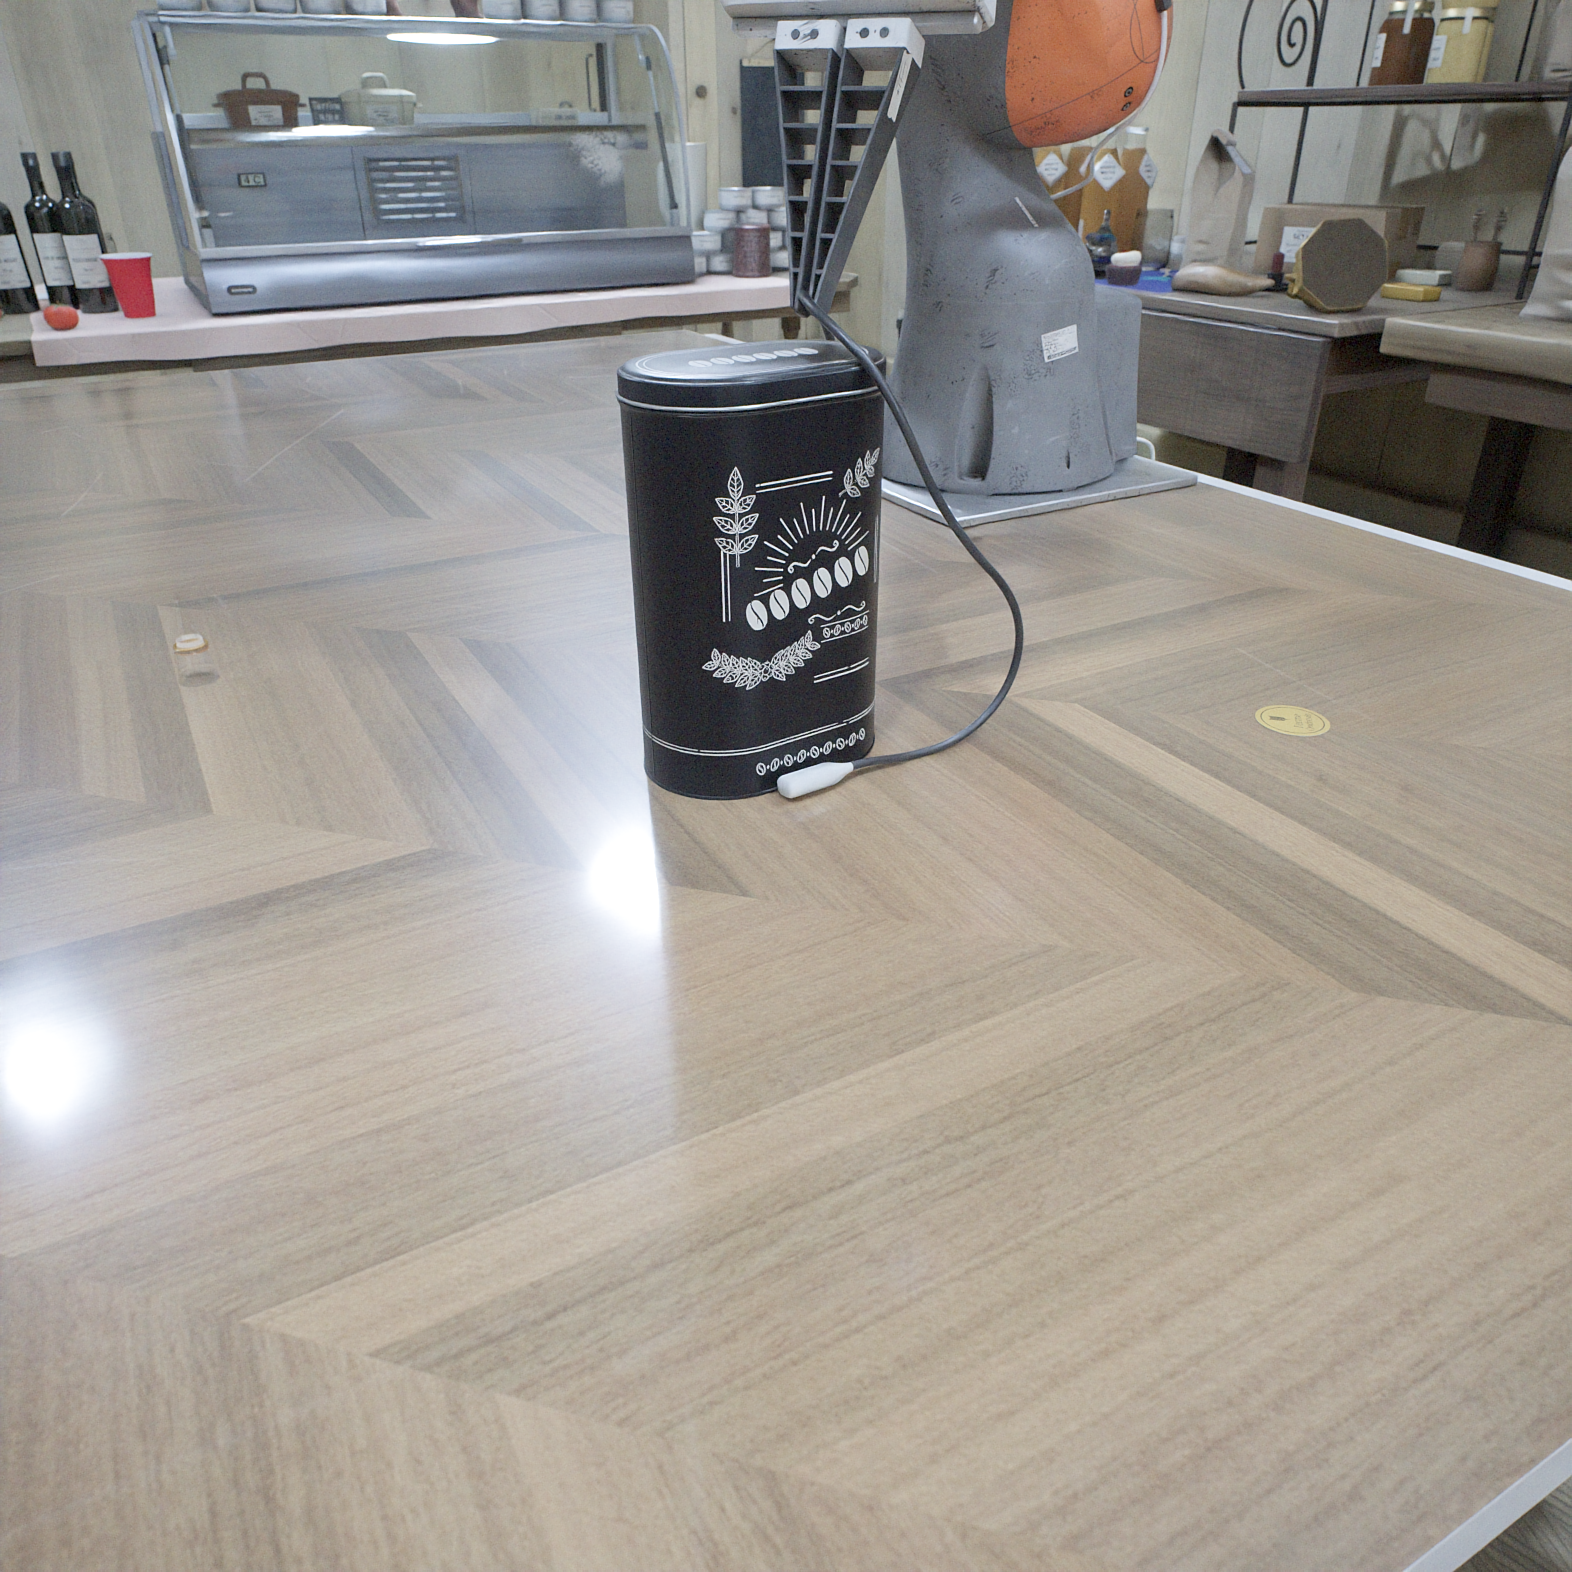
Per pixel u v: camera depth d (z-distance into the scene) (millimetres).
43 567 947
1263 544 971
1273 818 588
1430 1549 286
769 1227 372
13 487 1163
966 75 967
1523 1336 336
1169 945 498
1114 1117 412
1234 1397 321
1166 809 597
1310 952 493
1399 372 2213
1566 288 1868
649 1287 353
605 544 986
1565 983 473
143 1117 416
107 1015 464
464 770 640
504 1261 362
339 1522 294
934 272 1048
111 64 4042
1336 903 523
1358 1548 287
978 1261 360
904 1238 368
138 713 706
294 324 2404
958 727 680
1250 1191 383
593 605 860
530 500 1106
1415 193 2643
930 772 633
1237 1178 387
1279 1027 452
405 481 1170
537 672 755
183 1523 294
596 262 2745
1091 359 1086
